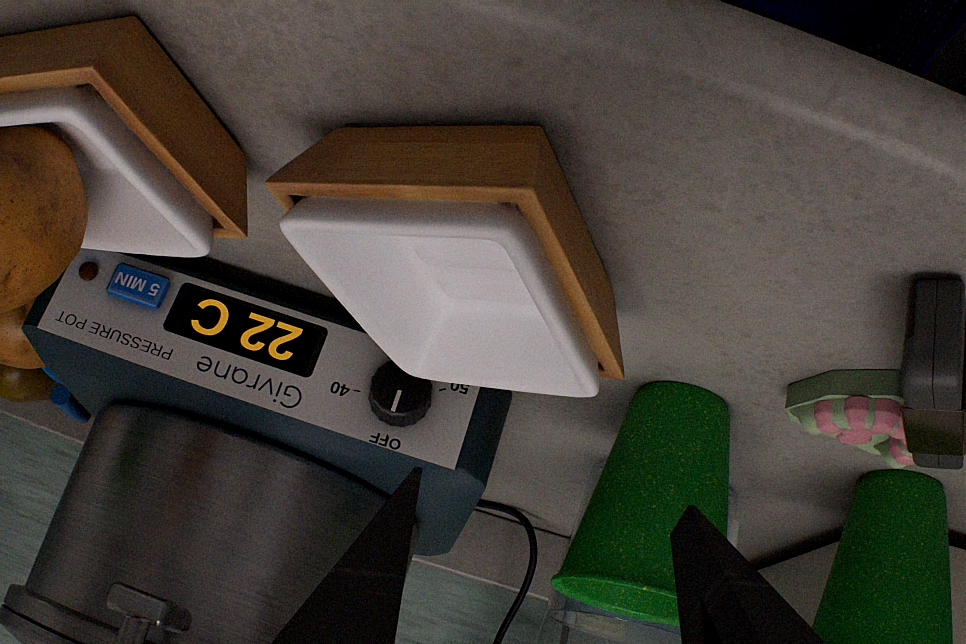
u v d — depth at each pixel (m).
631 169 0.289
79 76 0.260
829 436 0.434
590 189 0.306
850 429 0.363
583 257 0.306
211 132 0.320
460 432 0.425
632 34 0.243
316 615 0.129
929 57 0.562
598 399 0.474
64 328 0.418
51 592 0.410
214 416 0.435
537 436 0.556
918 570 0.411
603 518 0.395
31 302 0.491
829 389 0.367
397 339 0.353
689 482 0.395
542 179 0.263
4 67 0.281
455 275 0.342
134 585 0.399
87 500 0.432
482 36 0.253
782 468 0.490
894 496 0.437
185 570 0.404
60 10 0.292
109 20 0.285
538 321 0.350
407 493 0.161
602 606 0.437
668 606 0.430
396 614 0.134
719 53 0.242
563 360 0.344
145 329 0.424
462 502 0.449
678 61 0.244
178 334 0.425
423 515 0.500
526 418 0.532
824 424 0.367
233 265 0.452
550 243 0.273
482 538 0.768
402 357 0.361
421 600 0.755
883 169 0.252
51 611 0.392
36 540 0.726
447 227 0.260
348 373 0.429
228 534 0.415
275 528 0.424
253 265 0.444
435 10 0.249
